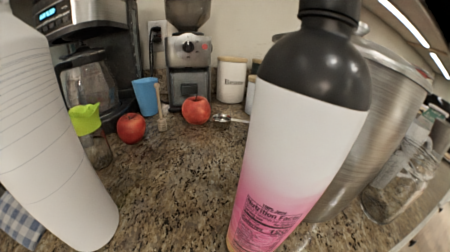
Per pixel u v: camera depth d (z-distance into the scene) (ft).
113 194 0.667
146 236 0.524
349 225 0.529
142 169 0.817
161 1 1.260
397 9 0.660
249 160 0.251
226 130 1.176
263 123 0.196
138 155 0.912
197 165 0.859
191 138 1.075
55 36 0.548
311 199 0.213
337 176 0.385
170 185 0.738
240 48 1.672
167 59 1.121
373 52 0.180
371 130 0.269
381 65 0.187
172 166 0.846
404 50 1.361
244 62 1.420
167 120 1.296
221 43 1.628
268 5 1.334
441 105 1.113
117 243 0.483
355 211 0.583
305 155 0.167
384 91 0.209
